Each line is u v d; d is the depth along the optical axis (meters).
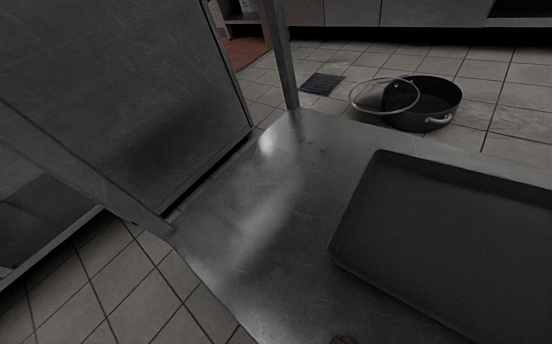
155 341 0.651
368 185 0.550
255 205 0.589
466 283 0.380
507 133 0.854
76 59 0.555
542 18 0.994
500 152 0.808
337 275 0.435
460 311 0.359
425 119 0.887
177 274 0.772
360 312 0.389
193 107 0.849
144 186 0.812
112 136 0.676
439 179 0.517
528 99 0.943
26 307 0.817
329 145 0.676
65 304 0.791
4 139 0.306
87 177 0.397
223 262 0.504
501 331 0.334
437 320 0.350
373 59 1.455
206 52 0.810
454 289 0.379
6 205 0.931
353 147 0.648
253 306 0.432
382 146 0.627
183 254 0.540
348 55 1.569
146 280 0.783
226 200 0.622
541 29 1.259
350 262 0.443
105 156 0.680
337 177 0.590
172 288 0.744
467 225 0.440
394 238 0.454
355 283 0.420
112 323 0.712
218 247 0.532
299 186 0.598
